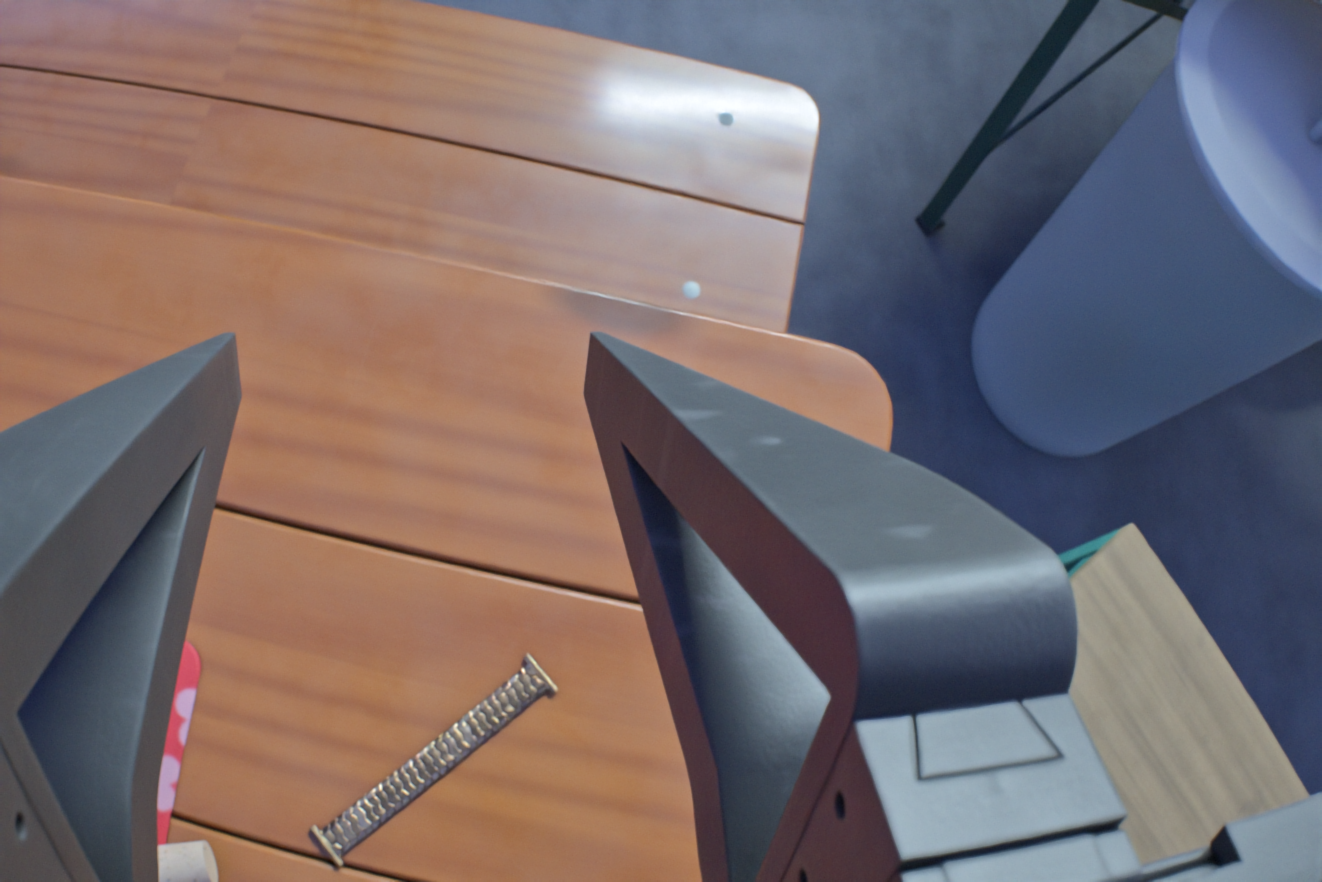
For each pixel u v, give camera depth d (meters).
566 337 0.461
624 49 0.857
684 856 0.405
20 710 0.097
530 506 0.439
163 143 0.793
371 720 0.407
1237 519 1.311
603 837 0.404
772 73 1.421
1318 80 0.782
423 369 0.450
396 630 0.419
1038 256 1.126
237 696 0.404
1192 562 1.286
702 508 0.107
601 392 0.141
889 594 0.079
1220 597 1.277
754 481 0.096
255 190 0.789
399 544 0.429
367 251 0.463
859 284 1.343
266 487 0.429
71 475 0.087
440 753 0.404
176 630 0.113
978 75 1.462
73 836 0.079
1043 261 1.106
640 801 0.410
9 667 0.068
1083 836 0.072
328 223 0.787
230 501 0.426
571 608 0.429
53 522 0.078
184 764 0.393
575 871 0.399
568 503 0.441
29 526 0.076
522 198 0.809
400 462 0.438
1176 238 0.852
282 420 0.437
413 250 0.788
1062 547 1.273
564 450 0.447
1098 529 1.285
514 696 0.414
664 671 0.123
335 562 0.423
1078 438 1.224
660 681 0.424
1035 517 1.280
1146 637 0.645
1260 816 0.075
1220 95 0.765
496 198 0.807
